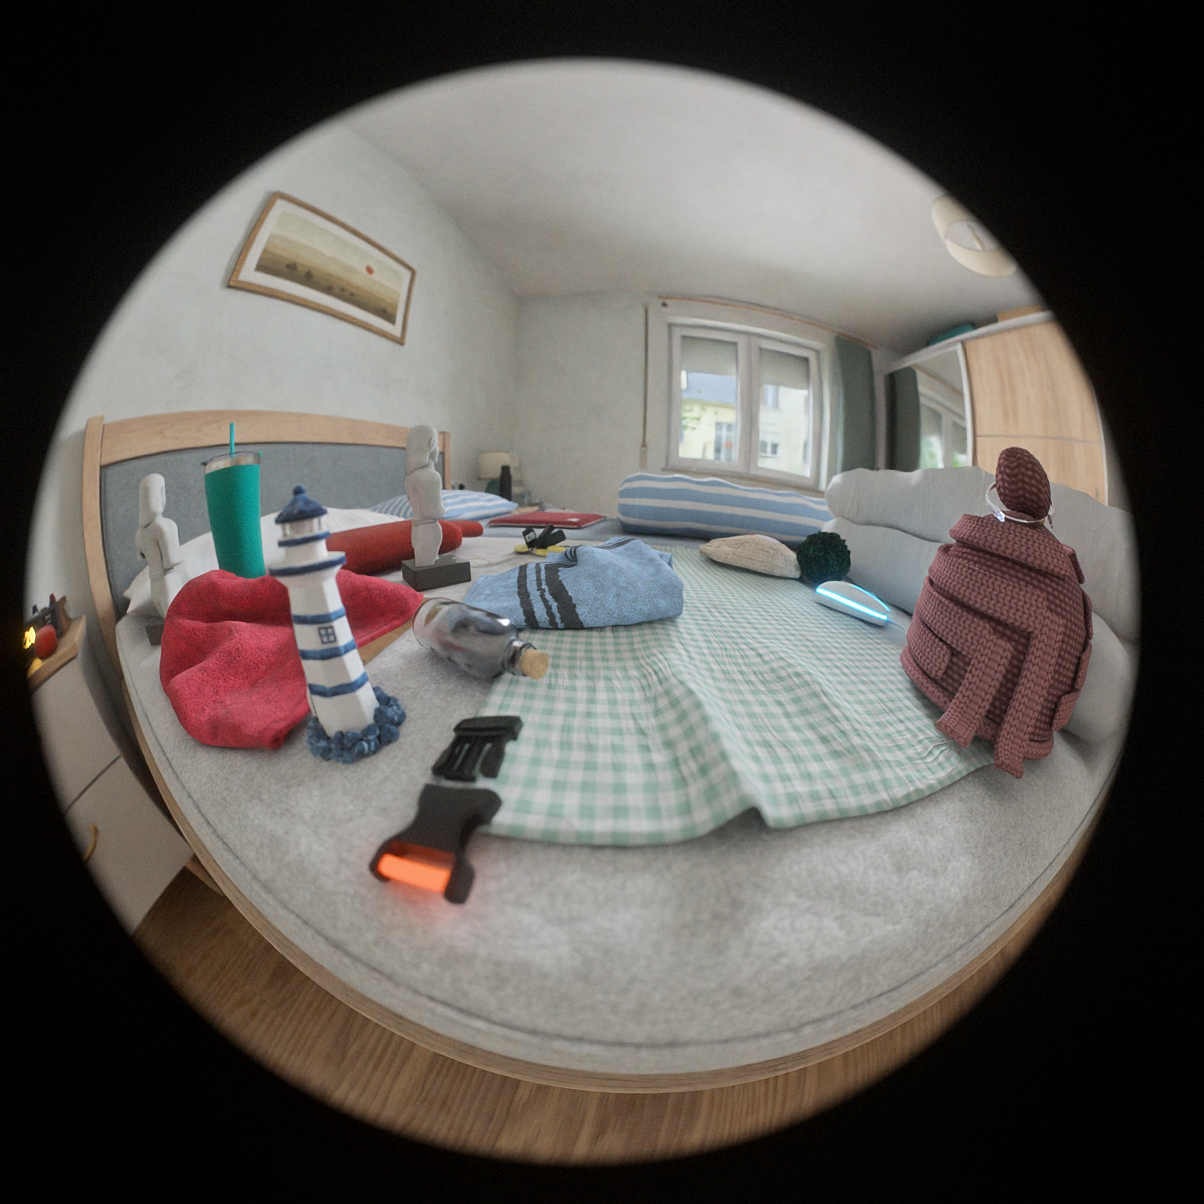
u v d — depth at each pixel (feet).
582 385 7.335
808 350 5.976
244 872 0.176
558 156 1.531
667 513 2.550
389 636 0.754
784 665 0.639
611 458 7.934
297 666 0.497
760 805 0.281
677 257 4.292
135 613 0.492
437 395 4.610
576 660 0.701
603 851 0.304
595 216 3.175
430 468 1.102
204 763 0.273
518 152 1.359
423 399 4.290
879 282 2.528
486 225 3.242
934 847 0.191
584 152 1.444
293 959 0.225
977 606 0.330
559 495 8.518
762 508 2.375
